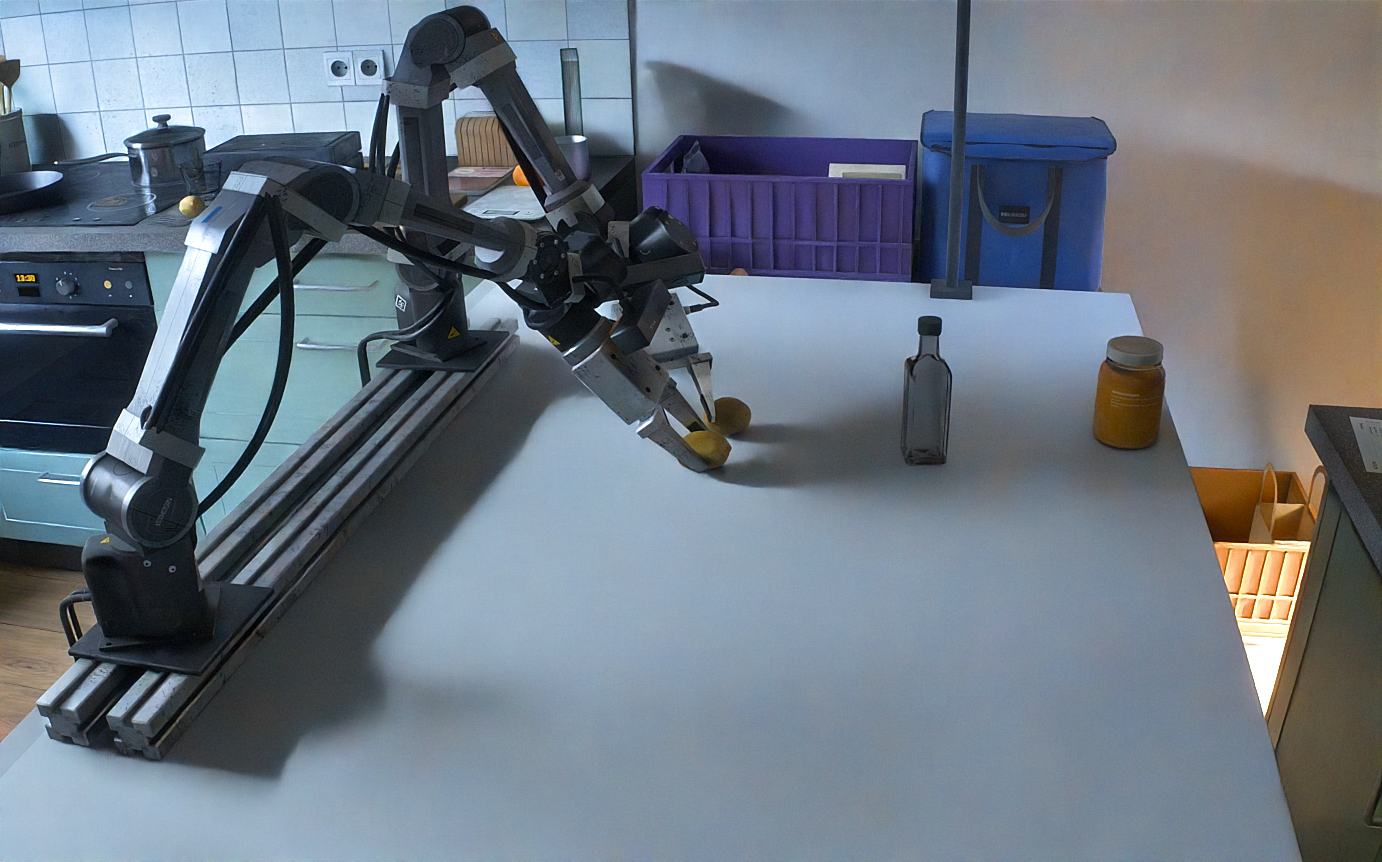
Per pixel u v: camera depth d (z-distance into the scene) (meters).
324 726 0.942
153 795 0.864
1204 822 0.813
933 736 0.917
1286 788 1.482
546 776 0.888
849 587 1.110
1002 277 2.247
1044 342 1.637
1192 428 2.696
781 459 1.344
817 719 0.941
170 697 0.912
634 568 1.149
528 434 1.417
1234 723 0.909
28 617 2.632
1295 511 2.523
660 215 1.405
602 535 1.206
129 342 2.409
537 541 1.198
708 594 1.106
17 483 2.643
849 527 1.207
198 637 0.970
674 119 2.599
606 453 1.368
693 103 2.576
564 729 0.937
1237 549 2.388
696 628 1.058
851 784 0.871
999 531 1.191
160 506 0.920
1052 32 2.376
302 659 1.024
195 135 2.576
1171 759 0.876
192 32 2.686
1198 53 2.337
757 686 0.981
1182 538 1.165
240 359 2.377
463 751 0.914
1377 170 2.364
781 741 0.918
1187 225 2.497
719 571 1.141
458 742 0.924
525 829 0.837
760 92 2.540
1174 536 1.169
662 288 1.290
